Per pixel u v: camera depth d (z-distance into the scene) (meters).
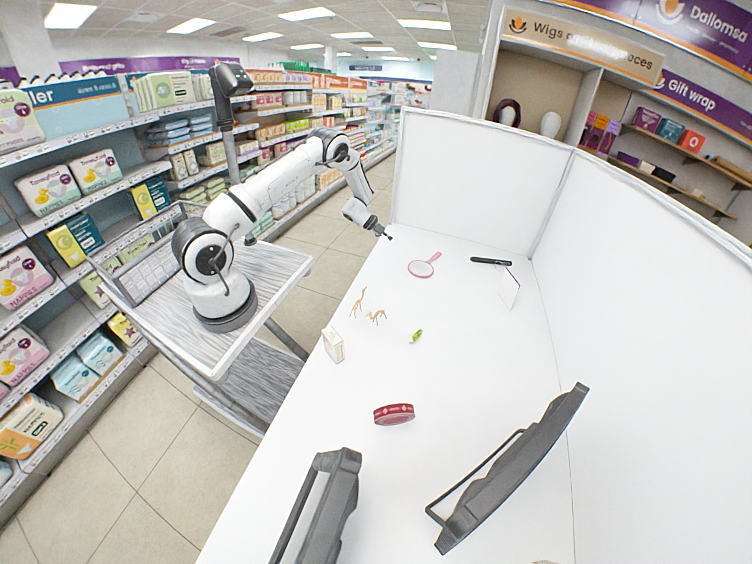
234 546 0.305
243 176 1.889
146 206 1.136
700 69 0.831
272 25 4.094
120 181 0.923
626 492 0.274
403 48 6.724
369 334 0.789
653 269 0.391
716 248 0.241
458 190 1.145
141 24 2.444
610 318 0.512
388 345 0.762
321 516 0.224
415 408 0.607
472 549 0.338
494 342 0.789
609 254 0.567
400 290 0.958
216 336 0.503
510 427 0.560
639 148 1.365
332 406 0.595
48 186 0.596
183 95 1.096
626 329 0.442
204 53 4.529
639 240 0.448
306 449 0.499
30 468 0.496
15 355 0.534
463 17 3.264
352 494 0.270
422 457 0.505
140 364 1.209
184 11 2.483
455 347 0.769
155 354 1.336
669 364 0.298
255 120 2.145
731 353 0.188
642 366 0.363
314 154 0.551
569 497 0.398
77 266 0.813
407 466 0.487
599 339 0.536
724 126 0.884
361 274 1.012
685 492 0.178
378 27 4.552
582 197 0.761
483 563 0.313
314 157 0.555
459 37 4.567
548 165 0.920
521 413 0.590
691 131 1.024
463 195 1.152
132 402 1.048
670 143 1.093
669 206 0.343
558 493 0.410
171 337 0.477
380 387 0.650
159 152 1.173
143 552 0.529
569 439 0.508
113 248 0.977
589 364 0.547
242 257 0.735
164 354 0.705
